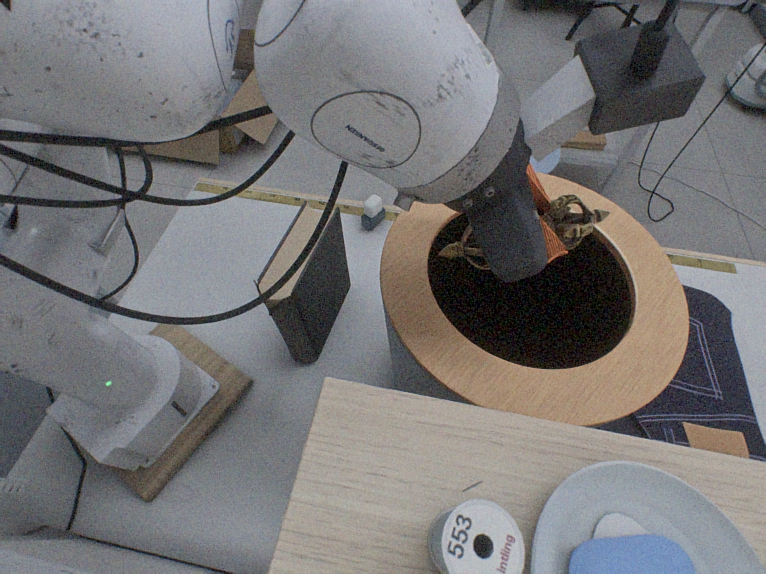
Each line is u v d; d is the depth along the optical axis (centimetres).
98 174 35.3
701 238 171.2
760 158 199.2
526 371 28.5
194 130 16.3
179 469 52.6
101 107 13.7
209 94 15.2
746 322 65.2
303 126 15.6
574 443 20.3
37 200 20.8
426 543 17.9
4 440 82.3
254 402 57.4
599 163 164.3
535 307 53.8
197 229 74.5
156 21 12.8
